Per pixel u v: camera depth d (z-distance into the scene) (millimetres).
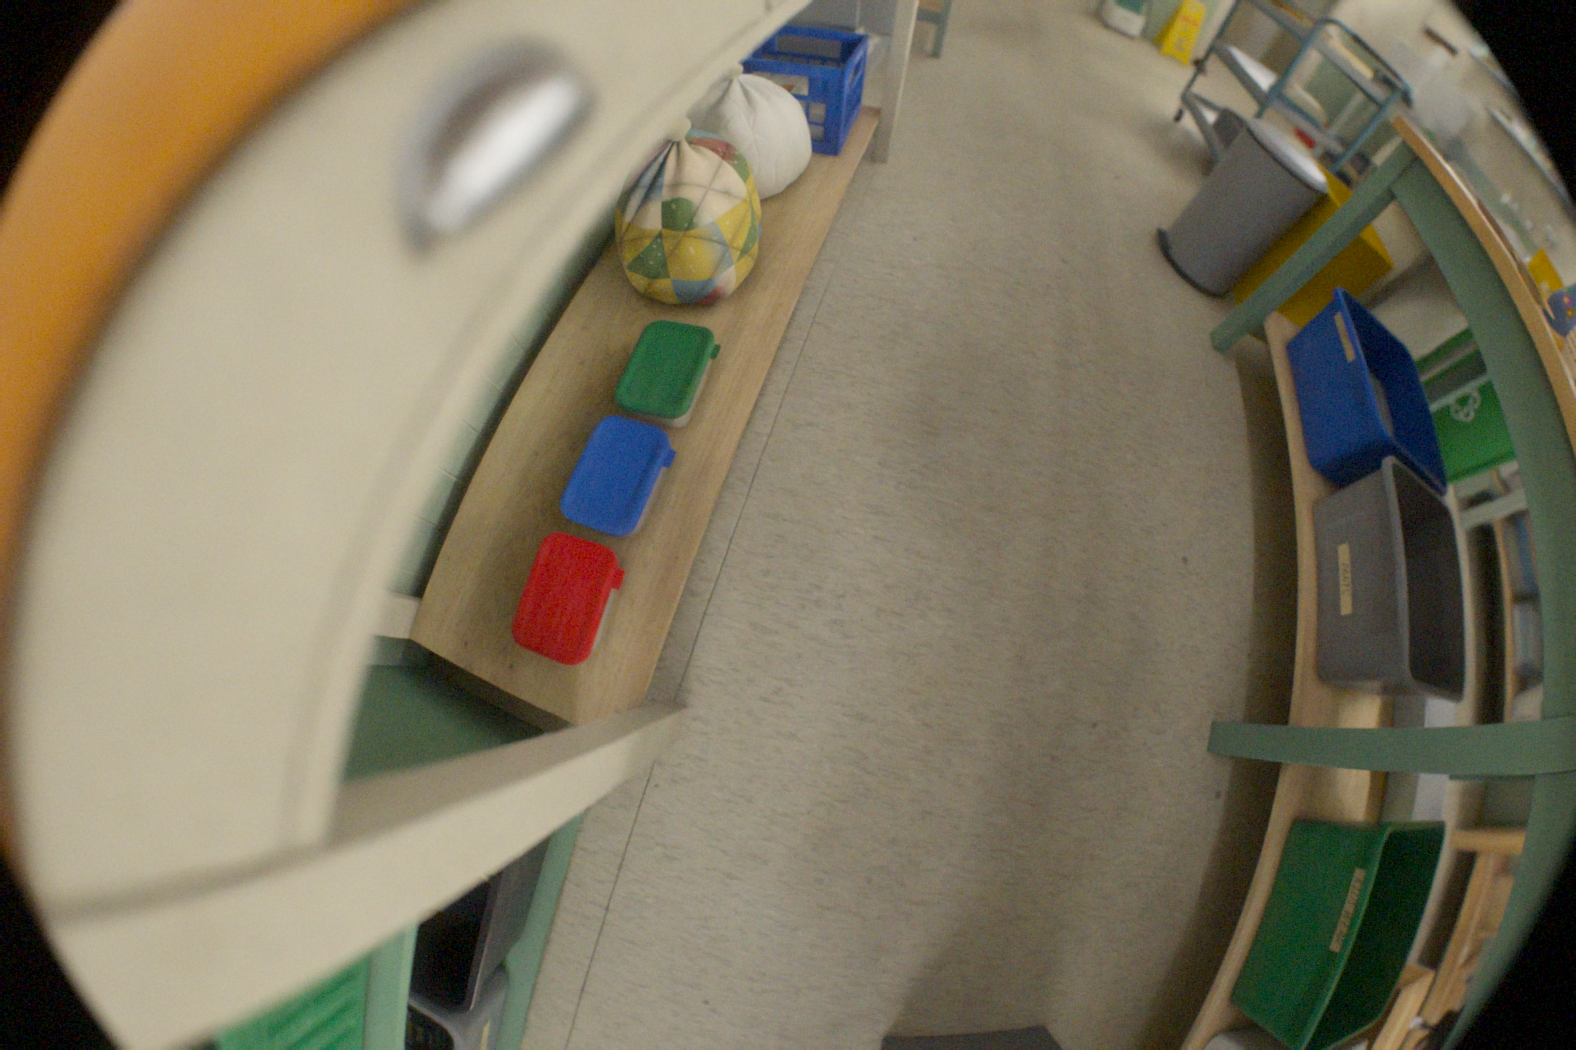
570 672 677
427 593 707
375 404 114
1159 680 817
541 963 657
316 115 57
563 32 111
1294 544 899
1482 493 834
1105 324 1067
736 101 742
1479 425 583
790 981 665
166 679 57
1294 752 543
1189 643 837
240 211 52
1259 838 695
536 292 173
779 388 993
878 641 849
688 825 755
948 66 1495
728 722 809
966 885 718
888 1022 632
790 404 982
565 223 171
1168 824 728
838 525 910
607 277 891
